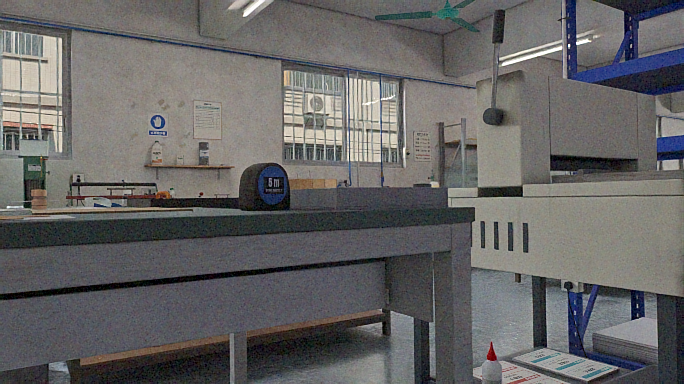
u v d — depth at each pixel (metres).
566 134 1.478
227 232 0.534
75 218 0.496
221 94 5.318
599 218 1.179
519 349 2.830
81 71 4.605
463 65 6.747
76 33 4.589
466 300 0.730
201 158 5.068
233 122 5.382
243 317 0.682
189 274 0.516
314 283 0.743
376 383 2.349
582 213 1.215
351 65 6.206
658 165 10.396
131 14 4.849
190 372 2.534
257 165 0.689
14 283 0.435
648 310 3.715
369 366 2.586
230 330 0.672
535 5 5.791
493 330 3.236
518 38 5.993
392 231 0.660
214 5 4.786
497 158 1.434
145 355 2.388
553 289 4.593
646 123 1.728
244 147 5.443
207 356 2.788
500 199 1.425
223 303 0.667
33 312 0.551
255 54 5.491
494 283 4.951
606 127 1.593
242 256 0.547
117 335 0.597
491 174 1.452
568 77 2.355
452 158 7.123
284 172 0.712
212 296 0.660
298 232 0.586
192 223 0.514
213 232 0.525
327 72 6.141
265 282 0.701
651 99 1.750
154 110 4.946
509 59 6.251
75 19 4.587
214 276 1.132
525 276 5.344
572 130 1.494
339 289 0.766
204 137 5.205
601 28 5.166
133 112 4.840
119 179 4.759
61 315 0.566
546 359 1.896
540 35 5.737
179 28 5.095
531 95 1.394
